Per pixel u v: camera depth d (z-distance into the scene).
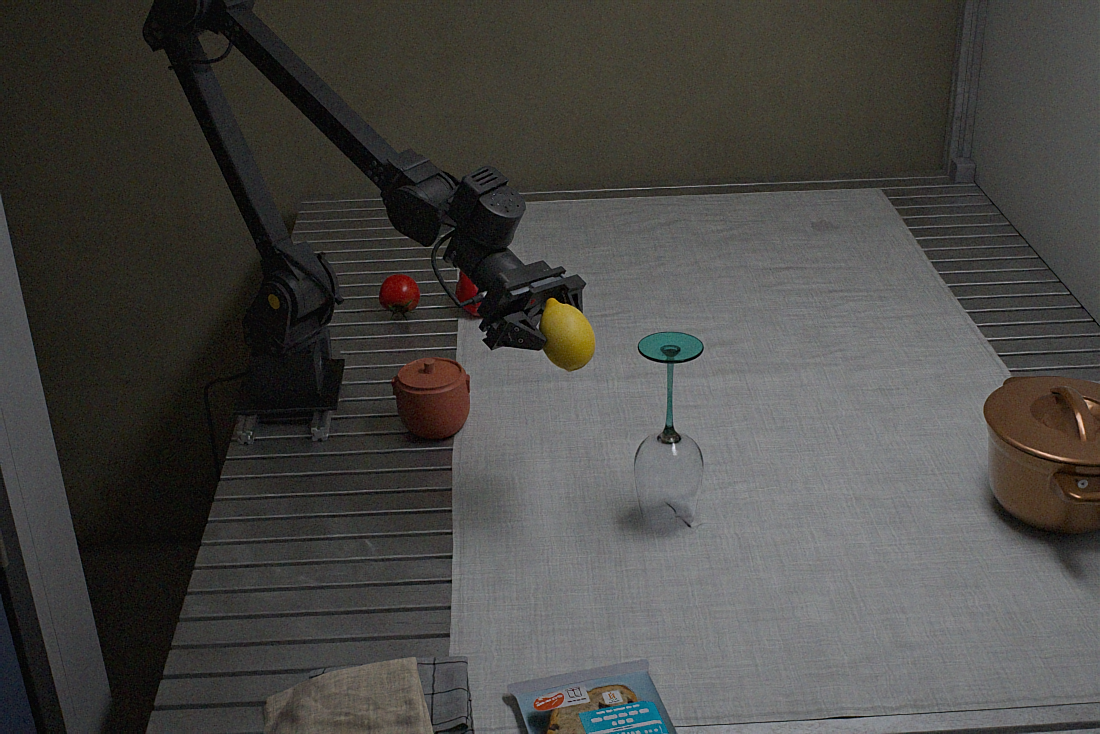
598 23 2.605
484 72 2.639
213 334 2.866
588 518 1.684
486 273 1.597
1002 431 1.587
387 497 1.738
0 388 1.365
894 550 1.610
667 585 1.565
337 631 1.511
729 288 2.239
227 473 1.796
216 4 1.706
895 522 1.659
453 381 1.818
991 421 1.608
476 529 1.670
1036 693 1.392
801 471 1.762
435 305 2.216
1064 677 1.411
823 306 2.173
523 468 1.786
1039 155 2.299
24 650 1.379
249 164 1.821
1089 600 1.518
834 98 2.692
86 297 2.815
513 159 2.721
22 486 1.414
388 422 1.899
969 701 1.385
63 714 1.506
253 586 1.585
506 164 2.725
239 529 1.685
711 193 2.605
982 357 2.013
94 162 2.686
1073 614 1.498
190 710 1.406
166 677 1.459
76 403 2.926
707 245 2.391
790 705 1.388
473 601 1.549
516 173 2.734
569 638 1.489
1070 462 1.532
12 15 2.548
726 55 2.644
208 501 3.052
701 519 1.669
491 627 1.508
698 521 1.665
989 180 2.544
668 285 2.255
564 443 1.837
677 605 1.533
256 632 1.512
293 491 1.755
